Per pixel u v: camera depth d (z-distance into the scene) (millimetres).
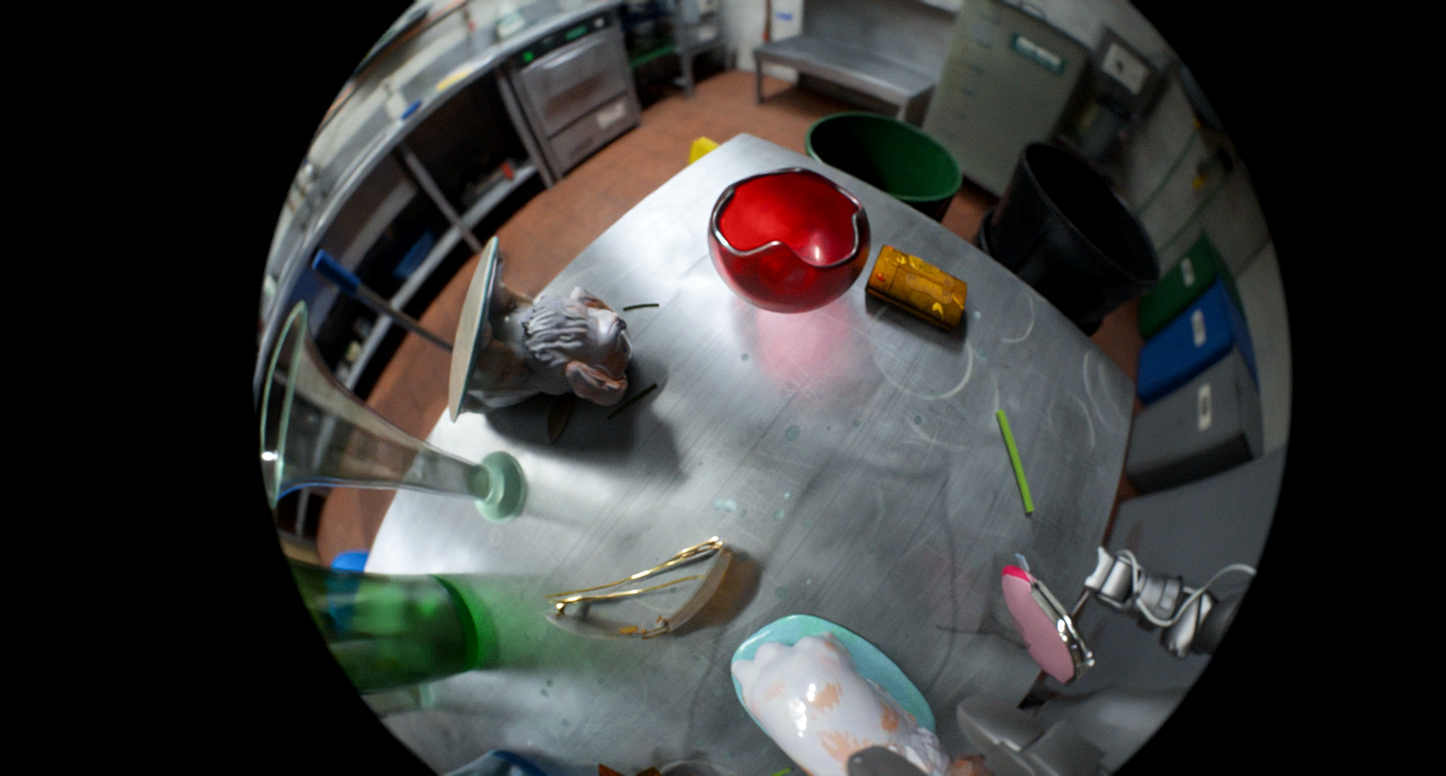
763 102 1924
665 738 171
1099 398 278
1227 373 557
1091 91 900
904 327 299
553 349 206
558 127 1357
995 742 69
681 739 172
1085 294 311
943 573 225
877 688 168
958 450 260
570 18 907
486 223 1539
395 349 1237
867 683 158
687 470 253
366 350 1020
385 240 1011
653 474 251
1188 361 842
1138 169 1000
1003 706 88
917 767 66
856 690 147
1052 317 311
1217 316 666
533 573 216
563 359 211
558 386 218
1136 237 312
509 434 257
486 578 209
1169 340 1032
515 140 1559
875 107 1914
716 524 239
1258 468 286
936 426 267
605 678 189
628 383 276
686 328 295
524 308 212
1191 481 718
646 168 1636
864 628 211
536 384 206
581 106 1375
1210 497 505
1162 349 1078
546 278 1366
